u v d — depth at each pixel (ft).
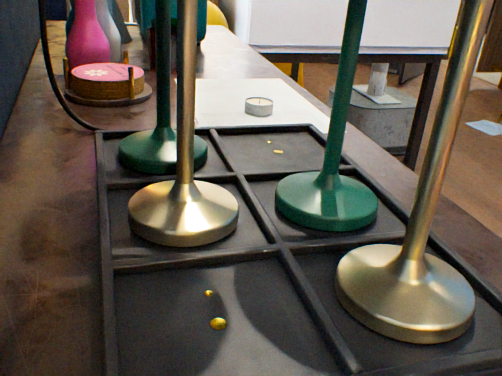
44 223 1.293
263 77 2.768
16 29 2.333
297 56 6.227
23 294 1.046
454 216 1.484
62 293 1.057
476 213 7.764
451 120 0.853
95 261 1.164
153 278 1.050
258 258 1.131
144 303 0.979
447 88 0.839
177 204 1.197
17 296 1.040
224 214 1.205
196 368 0.845
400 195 1.582
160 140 1.533
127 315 0.947
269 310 0.987
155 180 1.402
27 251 1.180
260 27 5.883
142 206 1.206
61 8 7.271
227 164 1.550
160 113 1.514
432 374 0.847
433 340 0.922
